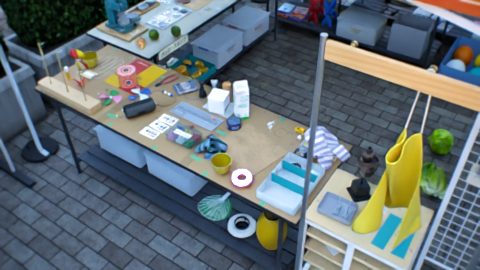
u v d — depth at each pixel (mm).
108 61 2990
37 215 2945
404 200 1757
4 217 2934
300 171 2207
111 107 2635
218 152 2310
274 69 4173
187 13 3456
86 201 3030
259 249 2619
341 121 3632
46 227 2875
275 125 2517
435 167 3259
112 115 2582
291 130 2486
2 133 3395
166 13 3473
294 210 2030
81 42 3686
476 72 3841
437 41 4301
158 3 3563
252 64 4235
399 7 4810
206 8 3539
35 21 3365
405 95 3883
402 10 4762
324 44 1377
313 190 2169
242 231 2652
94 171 3232
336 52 1366
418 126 3587
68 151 3382
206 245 2779
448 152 3371
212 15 3455
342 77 4080
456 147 3411
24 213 2957
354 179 2045
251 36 4241
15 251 2745
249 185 2193
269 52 4388
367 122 3623
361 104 3793
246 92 2441
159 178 3017
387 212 1993
